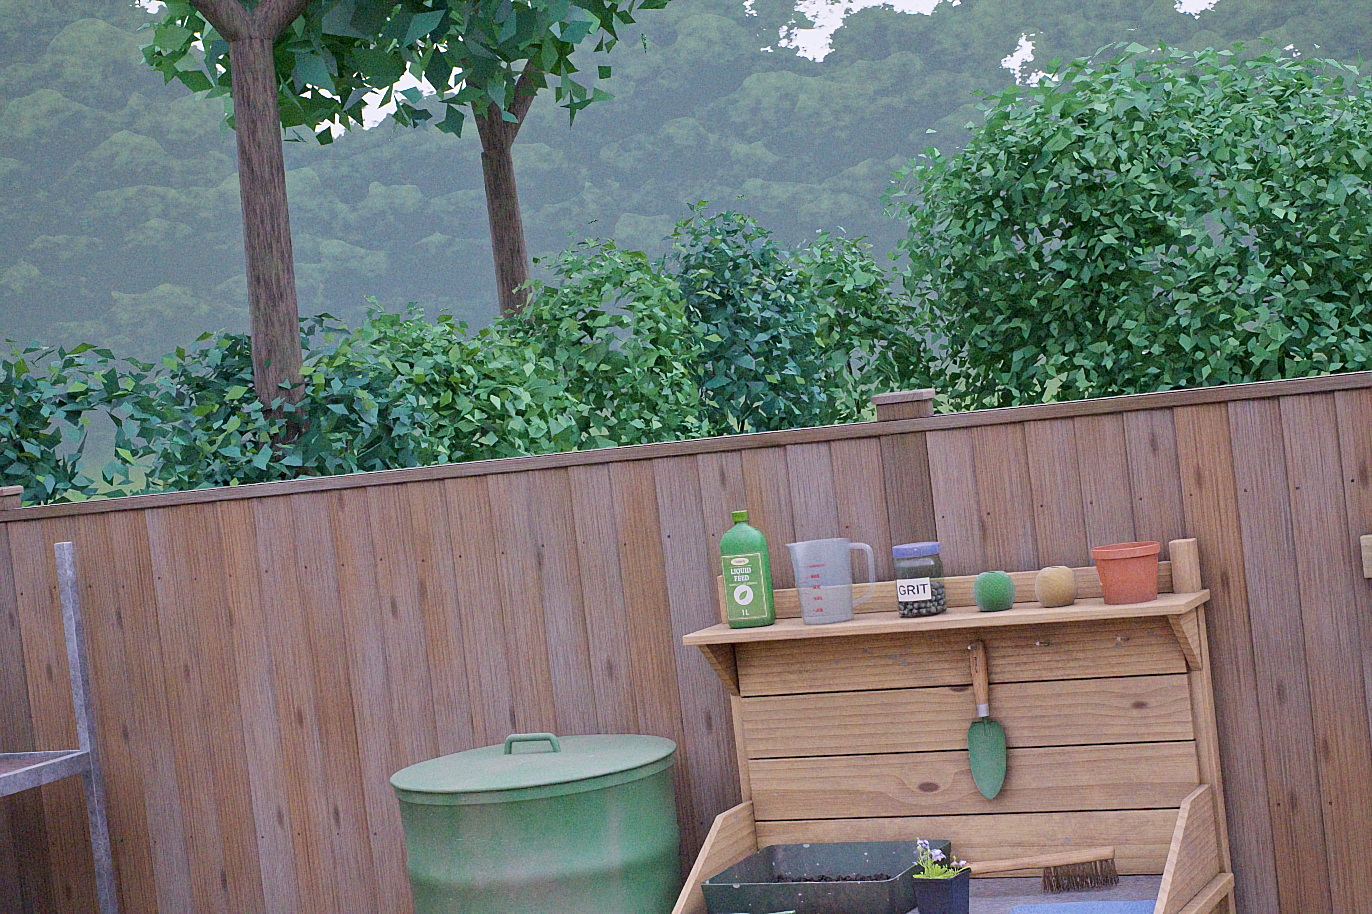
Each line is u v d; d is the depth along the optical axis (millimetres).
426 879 5049
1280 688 4890
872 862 5153
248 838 5933
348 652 5769
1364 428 4781
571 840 4946
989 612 4945
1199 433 4913
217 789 5953
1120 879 4933
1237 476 4888
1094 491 5010
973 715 5067
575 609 5520
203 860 5990
